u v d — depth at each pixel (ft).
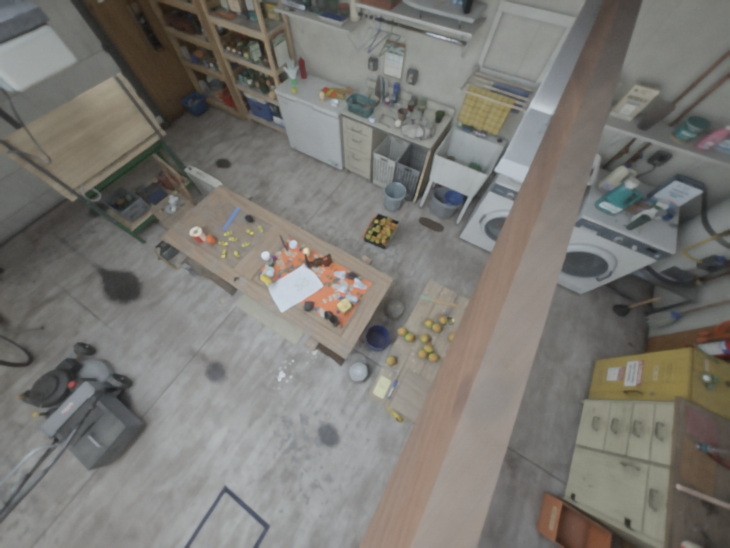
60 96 9.948
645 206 7.178
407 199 11.425
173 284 9.708
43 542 6.611
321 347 6.810
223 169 12.272
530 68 7.235
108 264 10.090
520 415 7.788
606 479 5.926
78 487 7.093
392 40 8.505
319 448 7.453
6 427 7.719
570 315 9.116
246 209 8.203
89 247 10.431
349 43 9.304
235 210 8.207
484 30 7.129
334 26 8.207
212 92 14.385
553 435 7.562
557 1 6.065
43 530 6.711
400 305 8.678
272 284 6.926
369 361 8.480
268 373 8.336
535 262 0.871
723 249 6.583
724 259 6.612
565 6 6.060
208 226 7.966
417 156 11.535
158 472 7.228
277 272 7.267
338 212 11.133
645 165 7.552
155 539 6.625
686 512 4.558
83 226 10.881
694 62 5.714
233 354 8.598
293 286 7.078
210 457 7.373
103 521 6.782
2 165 9.539
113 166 8.305
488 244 9.872
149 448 7.473
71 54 3.119
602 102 1.246
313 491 7.030
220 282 8.888
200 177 9.680
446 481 0.617
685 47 5.625
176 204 9.493
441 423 0.780
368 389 8.118
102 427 6.748
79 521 6.785
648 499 4.917
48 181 7.177
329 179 11.962
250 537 6.633
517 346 0.752
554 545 6.539
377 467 7.253
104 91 7.282
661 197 7.040
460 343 1.042
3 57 2.734
